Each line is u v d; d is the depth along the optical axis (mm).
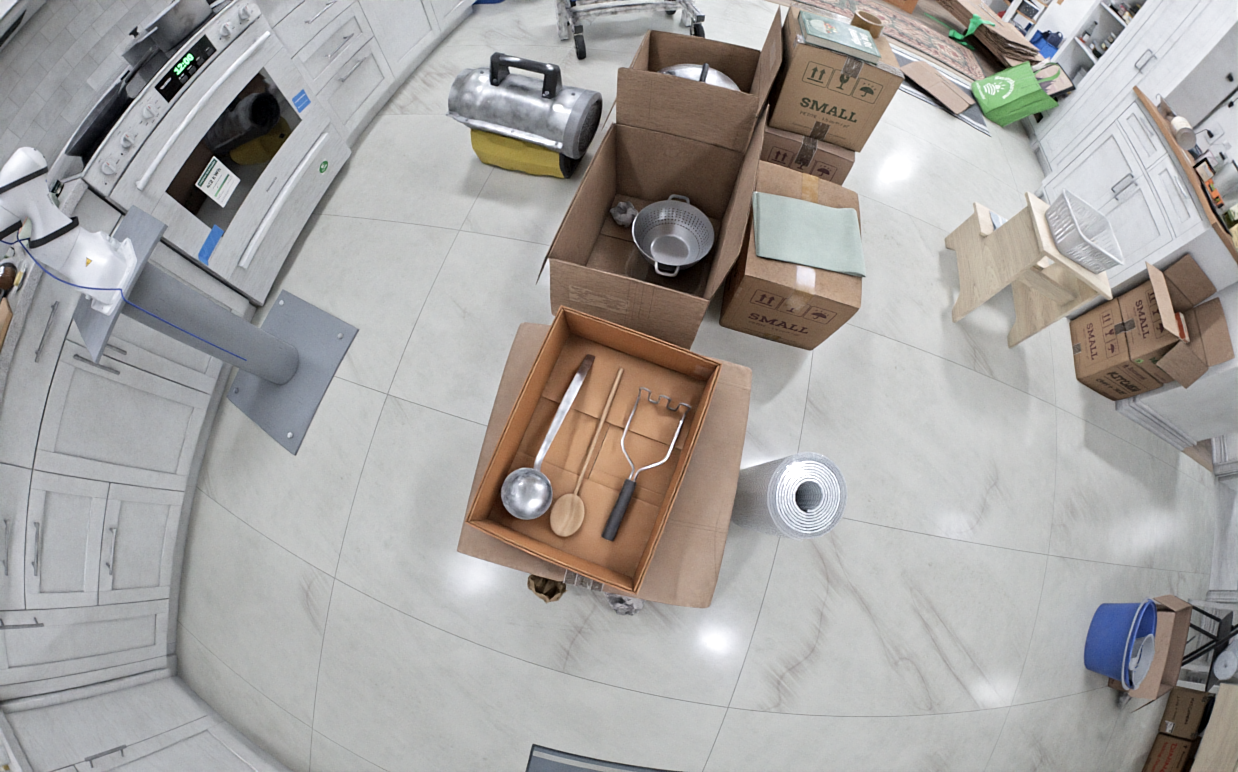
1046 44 1704
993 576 998
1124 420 1117
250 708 882
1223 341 513
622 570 664
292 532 1064
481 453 727
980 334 1220
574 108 1069
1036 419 1133
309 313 1244
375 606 1015
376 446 1138
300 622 988
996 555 1017
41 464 419
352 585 1029
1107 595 917
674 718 938
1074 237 677
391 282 1278
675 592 663
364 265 1300
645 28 1666
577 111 1071
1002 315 1243
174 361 896
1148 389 921
